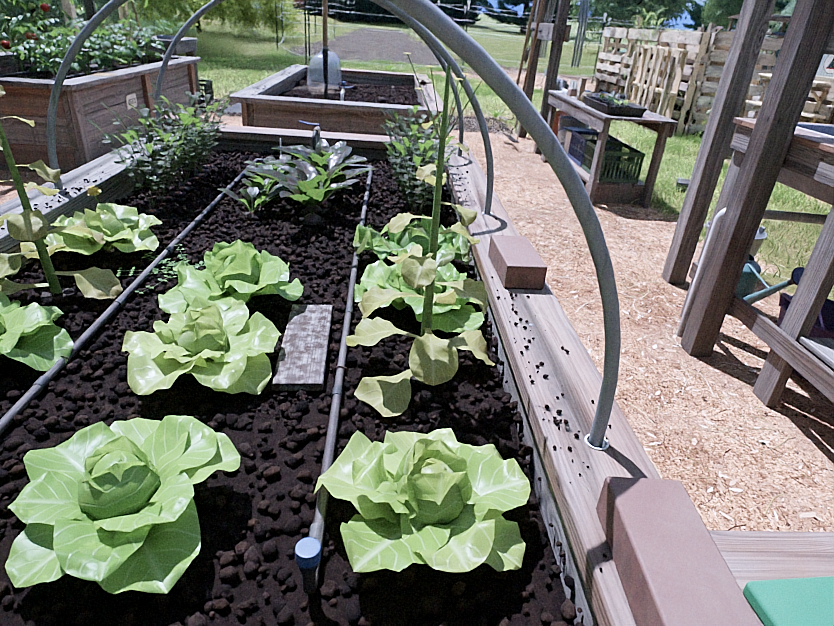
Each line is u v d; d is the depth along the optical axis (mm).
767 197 1905
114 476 657
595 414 770
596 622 616
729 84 2399
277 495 776
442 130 823
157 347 952
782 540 878
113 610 621
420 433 847
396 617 640
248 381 976
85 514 651
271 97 3576
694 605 508
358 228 1475
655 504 615
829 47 1689
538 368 950
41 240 1174
